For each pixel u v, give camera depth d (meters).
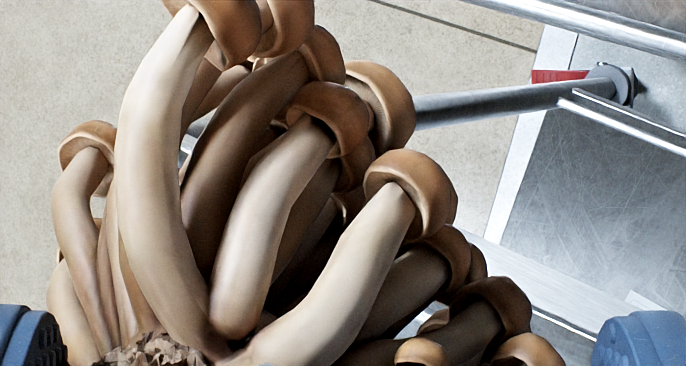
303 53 0.211
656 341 0.173
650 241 1.081
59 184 0.227
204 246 0.186
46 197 1.709
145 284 0.175
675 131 1.063
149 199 0.173
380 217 0.190
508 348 0.207
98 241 0.212
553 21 0.444
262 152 0.219
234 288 0.177
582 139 1.100
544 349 0.206
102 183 0.241
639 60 1.331
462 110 0.875
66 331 0.212
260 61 0.227
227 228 0.183
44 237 1.717
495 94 0.938
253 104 0.199
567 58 1.365
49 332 0.180
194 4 0.179
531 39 1.383
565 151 1.108
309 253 0.214
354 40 1.479
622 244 1.093
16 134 1.723
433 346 0.183
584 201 1.105
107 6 1.633
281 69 0.206
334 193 0.221
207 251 0.185
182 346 0.178
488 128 1.415
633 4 0.469
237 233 0.180
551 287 0.600
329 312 0.178
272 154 0.191
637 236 1.086
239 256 0.179
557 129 1.110
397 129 0.233
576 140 1.103
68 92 1.675
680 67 1.312
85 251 0.213
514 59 1.394
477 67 1.414
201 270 0.184
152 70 0.177
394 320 0.196
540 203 1.123
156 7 1.599
